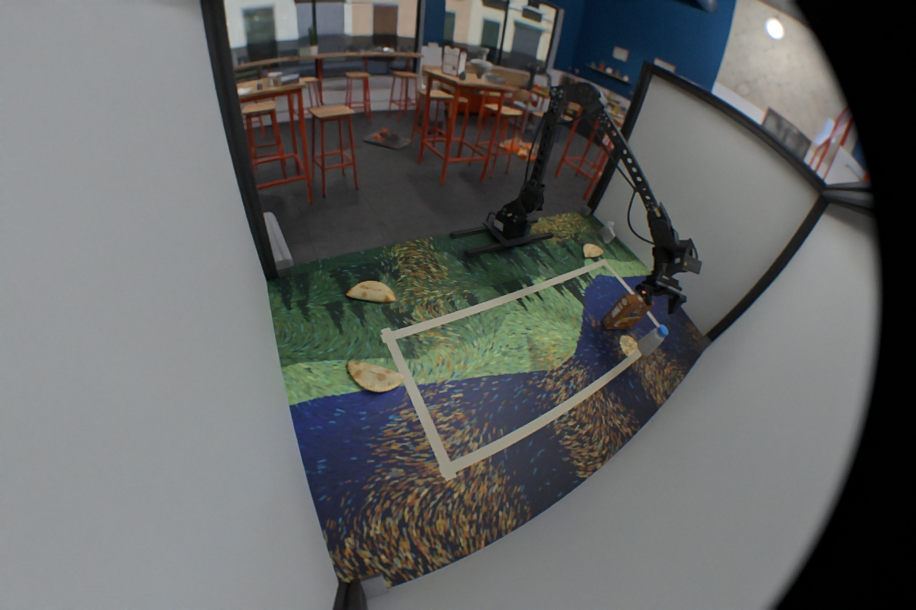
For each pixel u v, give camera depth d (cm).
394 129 390.0
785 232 27.9
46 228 6.1
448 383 64.9
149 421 10.1
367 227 233.4
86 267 8.2
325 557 37.2
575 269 89.6
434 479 51.0
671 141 64.4
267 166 312.1
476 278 86.4
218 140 43.1
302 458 54.3
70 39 5.9
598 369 64.2
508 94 463.9
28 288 5.2
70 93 6.8
